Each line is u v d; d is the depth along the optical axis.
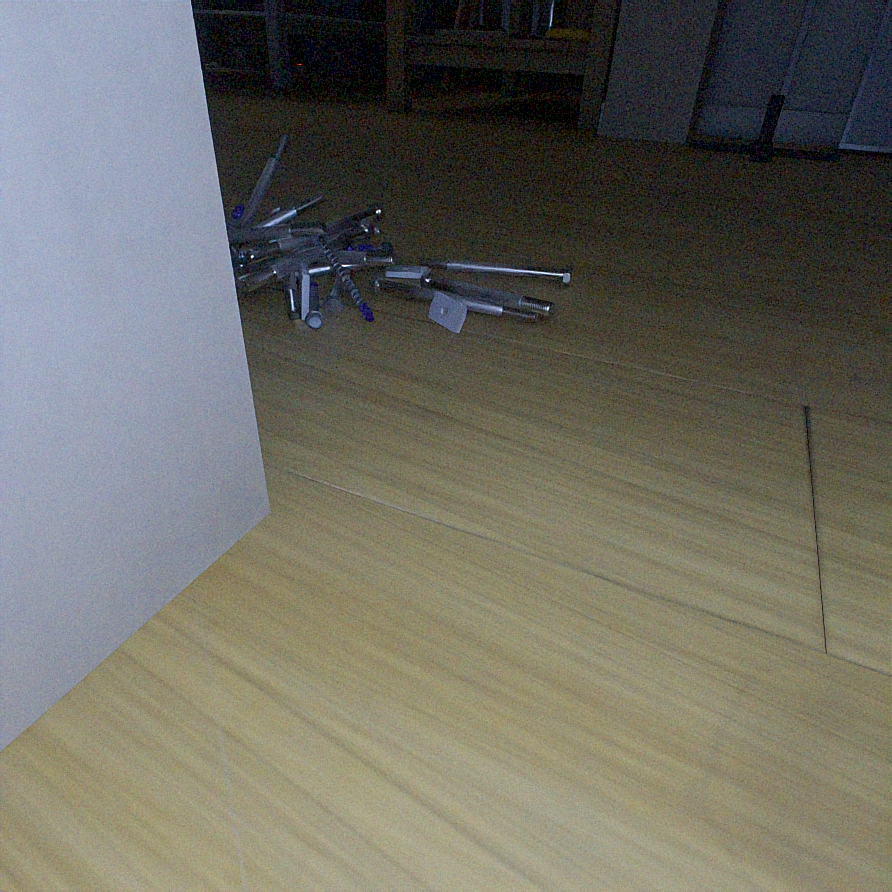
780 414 0.341
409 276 0.508
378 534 0.243
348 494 0.264
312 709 0.178
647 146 1.331
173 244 0.172
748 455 0.304
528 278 0.524
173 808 0.154
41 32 0.127
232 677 0.186
